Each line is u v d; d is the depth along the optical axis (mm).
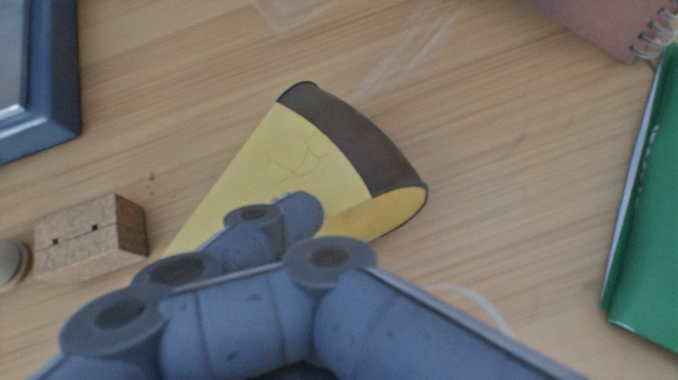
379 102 238
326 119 163
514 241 195
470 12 253
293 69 259
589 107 215
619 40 215
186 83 269
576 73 224
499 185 207
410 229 206
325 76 252
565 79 224
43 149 265
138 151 254
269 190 154
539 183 204
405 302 53
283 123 165
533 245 193
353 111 172
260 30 277
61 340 51
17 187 259
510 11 248
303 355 61
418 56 246
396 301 53
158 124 260
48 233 208
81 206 211
